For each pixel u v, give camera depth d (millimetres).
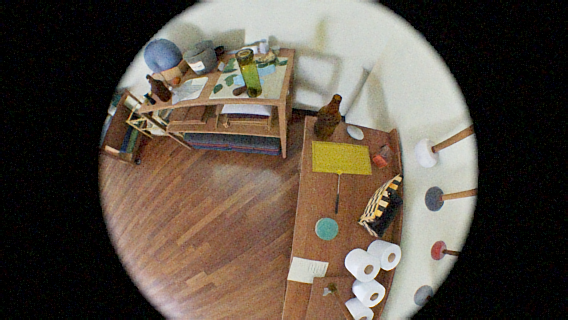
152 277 1036
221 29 604
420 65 353
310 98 1294
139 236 1167
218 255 1192
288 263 1192
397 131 600
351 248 506
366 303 347
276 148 1263
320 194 560
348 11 438
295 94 1266
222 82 681
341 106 1328
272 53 698
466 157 211
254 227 1273
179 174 1385
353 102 1225
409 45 374
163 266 1103
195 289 1068
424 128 408
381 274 469
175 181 1365
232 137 1241
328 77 1001
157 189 1335
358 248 505
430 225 335
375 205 397
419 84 394
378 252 425
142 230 1193
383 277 464
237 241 1236
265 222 1286
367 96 932
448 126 280
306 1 428
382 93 720
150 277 1030
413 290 292
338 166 586
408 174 508
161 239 1190
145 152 1455
